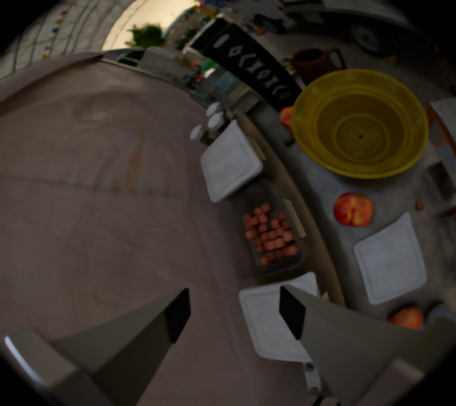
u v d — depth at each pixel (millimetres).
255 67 306
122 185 370
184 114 869
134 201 372
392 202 224
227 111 454
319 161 263
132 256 284
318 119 318
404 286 153
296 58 258
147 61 2799
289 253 263
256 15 995
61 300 139
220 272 416
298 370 335
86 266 207
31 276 114
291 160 448
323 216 359
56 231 195
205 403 125
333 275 226
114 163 383
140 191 399
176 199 471
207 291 356
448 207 97
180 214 453
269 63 288
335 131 330
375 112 222
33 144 198
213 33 2518
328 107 298
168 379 154
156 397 98
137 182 406
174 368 186
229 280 421
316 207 377
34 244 146
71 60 300
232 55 269
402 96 115
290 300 60
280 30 1190
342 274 291
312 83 265
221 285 395
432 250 122
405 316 104
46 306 111
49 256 161
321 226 359
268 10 722
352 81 207
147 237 336
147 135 557
